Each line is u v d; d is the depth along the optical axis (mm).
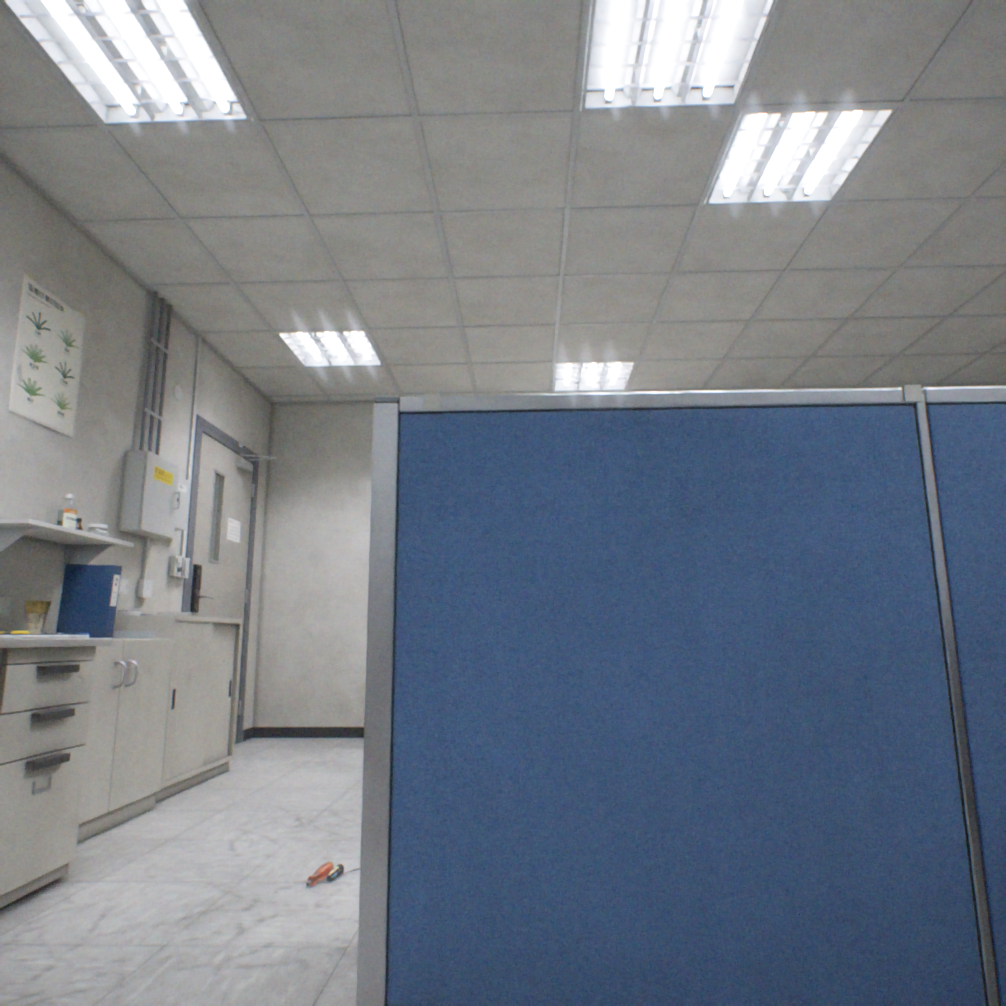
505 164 2884
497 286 3887
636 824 1210
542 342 4630
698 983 1161
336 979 1532
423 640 1280
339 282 3823
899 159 2869
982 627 1251
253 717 5308
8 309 2842
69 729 2183
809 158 2867
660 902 1186
